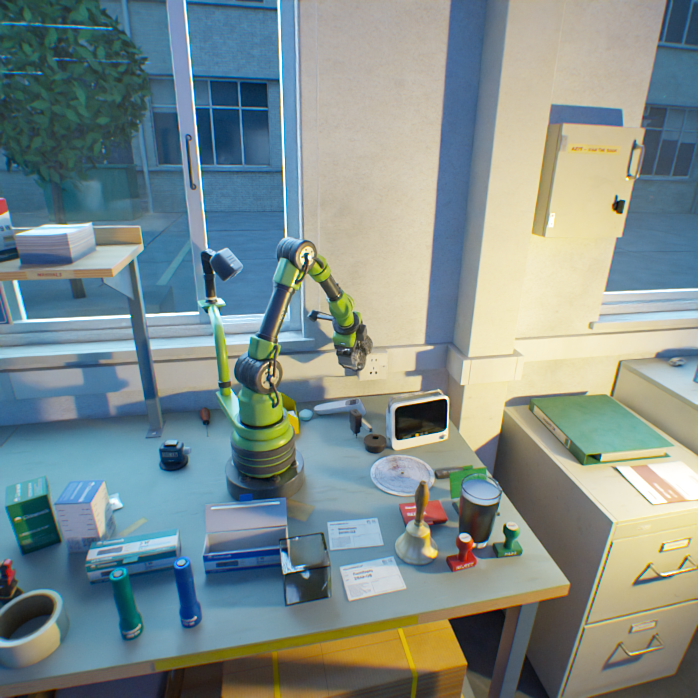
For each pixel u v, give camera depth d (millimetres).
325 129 1161
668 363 1619
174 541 832
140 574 816
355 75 1128
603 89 1268
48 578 803
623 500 1144
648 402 1524
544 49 1083
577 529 1205
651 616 1267
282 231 9965
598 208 1310
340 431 1268
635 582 1186
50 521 855
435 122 1209
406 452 1185
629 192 1311
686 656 1488
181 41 1087
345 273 1313
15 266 860
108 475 1069
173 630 723
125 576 670
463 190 1294
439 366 1466
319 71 1109
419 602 782
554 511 1303
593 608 1189
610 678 1351
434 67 1158
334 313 1112
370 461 1147
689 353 1707
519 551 871
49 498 854
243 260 7218
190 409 1370
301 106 1129
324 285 1041
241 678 1018
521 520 967
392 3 1086
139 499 998
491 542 909
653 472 1244
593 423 1407
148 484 1045
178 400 1352
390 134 1198
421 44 1132
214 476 1078
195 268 1293
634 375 1578
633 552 1134
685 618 1312
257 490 972
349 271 1314
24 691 650
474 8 1126
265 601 777
